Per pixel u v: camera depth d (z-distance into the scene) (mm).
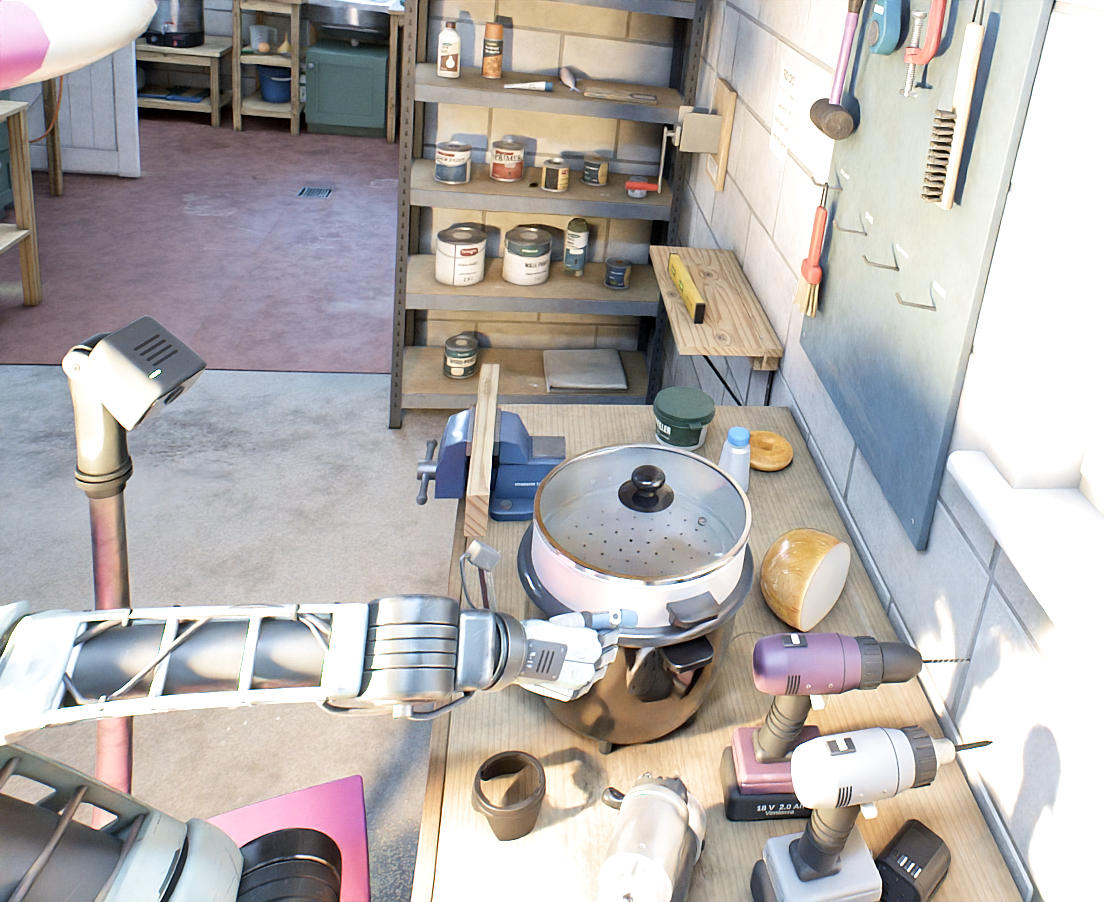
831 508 1631
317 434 3080
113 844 833
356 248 4552
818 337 1758
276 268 4213
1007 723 1074
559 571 1033
